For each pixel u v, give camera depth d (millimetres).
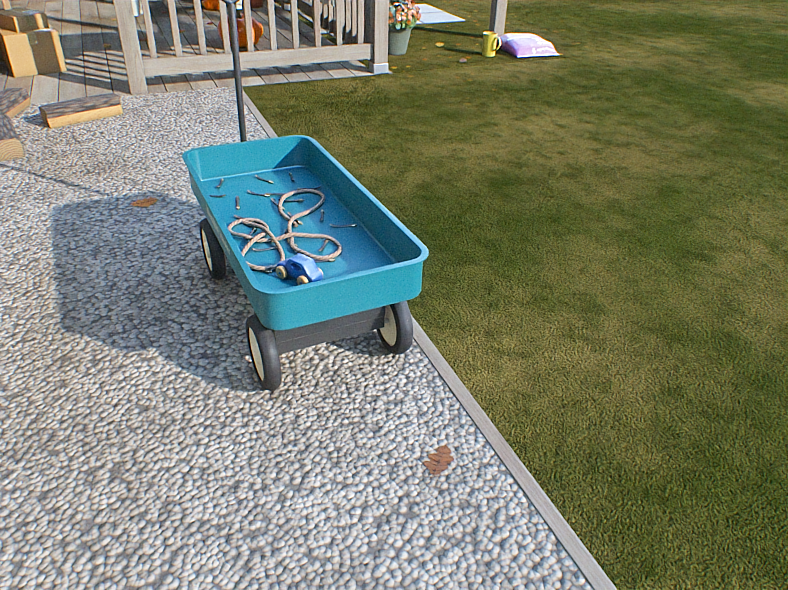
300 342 1652
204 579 1223
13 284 2053
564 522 1342
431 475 1443
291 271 1597
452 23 5637
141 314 1932
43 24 4020
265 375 1563
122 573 1230
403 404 1632
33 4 5958
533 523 1343
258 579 1225
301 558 1264
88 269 2137
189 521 1330
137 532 1305
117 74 4079
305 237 1801
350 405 1625
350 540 1300
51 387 1657
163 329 1872
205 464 1456
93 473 1428
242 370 1728
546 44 4710
